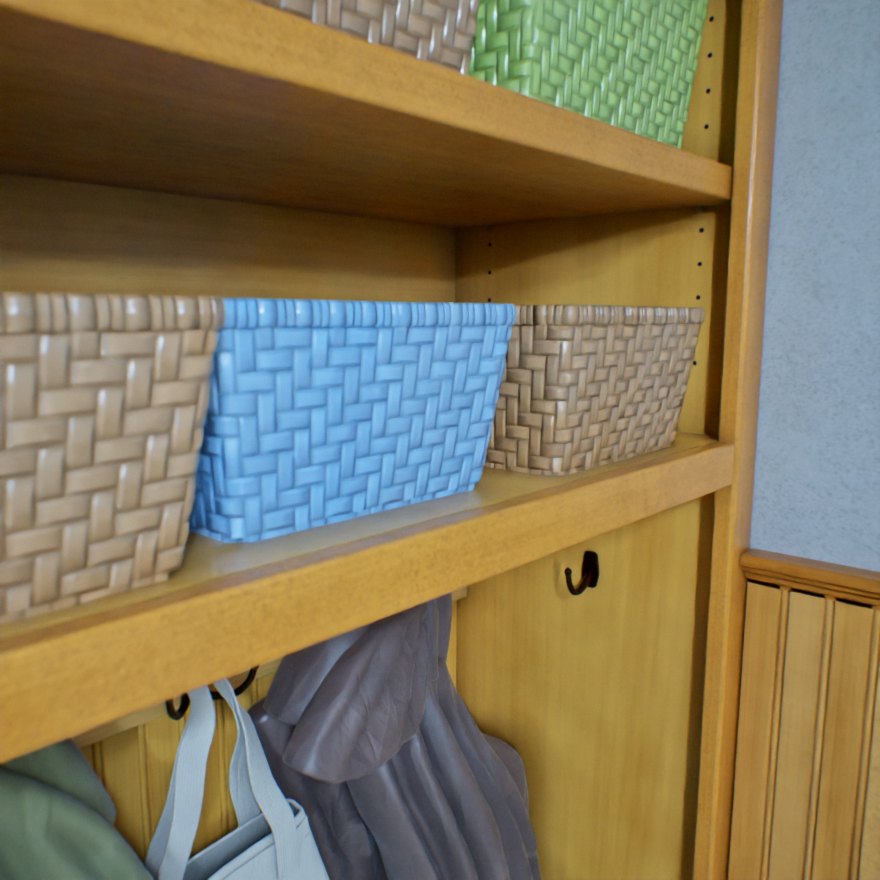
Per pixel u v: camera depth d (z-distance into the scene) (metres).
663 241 0.810
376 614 0.416
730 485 0.758
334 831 0.845
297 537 0.427
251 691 0.822
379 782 0.782
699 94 0.769
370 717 0.729
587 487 0.560
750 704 0.814
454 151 0.520
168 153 0.528
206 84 0.369
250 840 0.750
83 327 0.300
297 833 0.747
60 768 0.551
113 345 0.312
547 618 0.960
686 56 0.691
